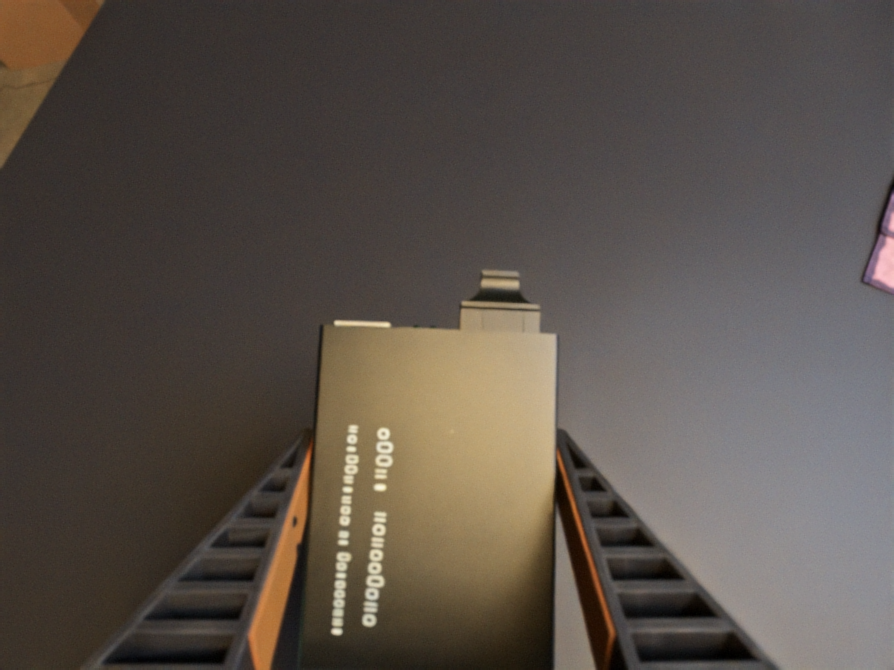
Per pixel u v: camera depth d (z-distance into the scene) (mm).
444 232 379
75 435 355
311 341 363
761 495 316
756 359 339
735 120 389
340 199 393
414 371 176
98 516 339
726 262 358
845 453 319
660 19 419
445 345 177
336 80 424
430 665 165
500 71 415
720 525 313
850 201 365
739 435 326
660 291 356
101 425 356
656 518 316
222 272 382
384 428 174
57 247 398
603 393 339
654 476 323
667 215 371
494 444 174
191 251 389
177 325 373
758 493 316
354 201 391
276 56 435
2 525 342
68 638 319
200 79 434
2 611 326
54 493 345
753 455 322
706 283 355
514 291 193
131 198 406
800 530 309
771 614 298
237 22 448
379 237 382
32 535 338
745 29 411
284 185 399
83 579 329
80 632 320
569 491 163
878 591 297
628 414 334
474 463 173
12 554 336
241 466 342
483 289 193
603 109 399
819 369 334
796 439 323
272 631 135
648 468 324
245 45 441
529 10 431
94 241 397
